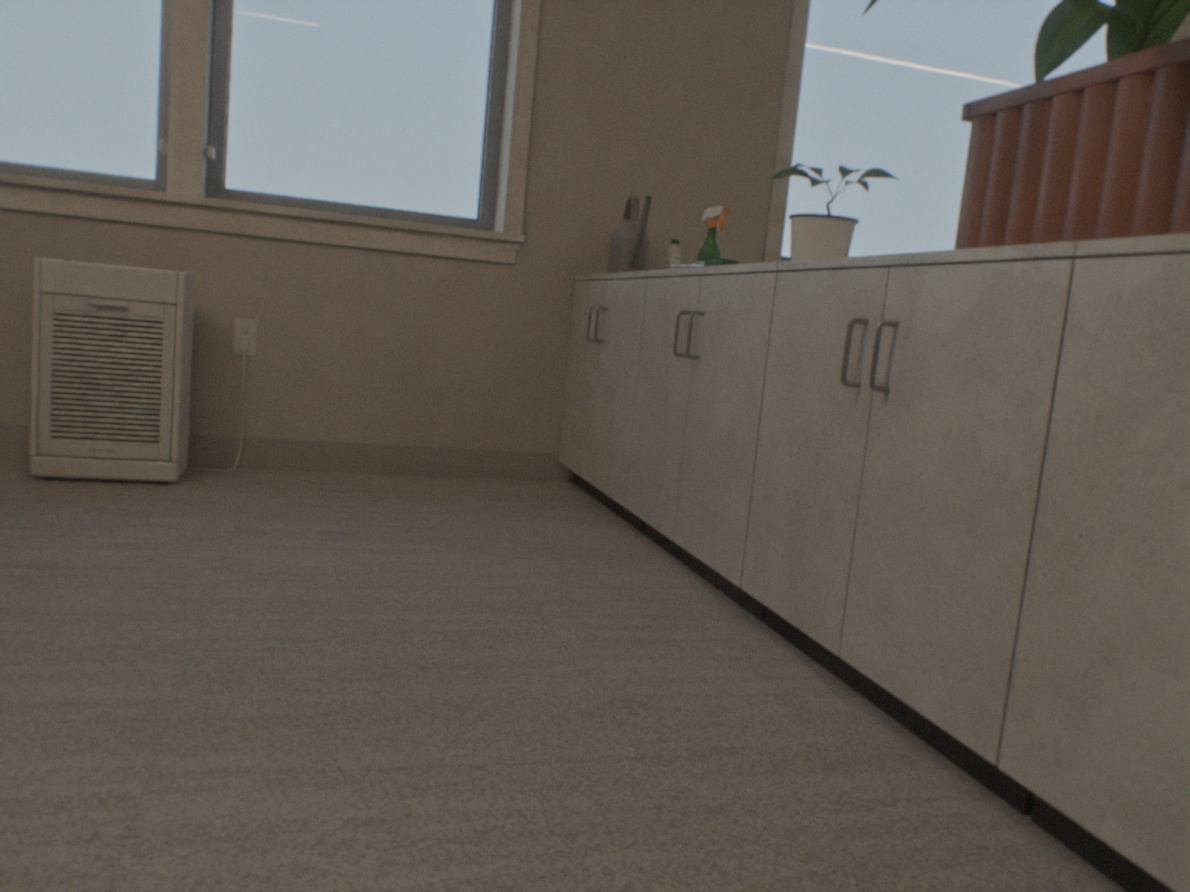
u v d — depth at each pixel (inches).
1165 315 39.21
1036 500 45.65
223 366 119.25
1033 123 52.44
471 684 58.69
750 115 133.52
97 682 53.89
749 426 75.77
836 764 52.38
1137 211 45.44
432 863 39.51
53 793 42.07
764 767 51.19
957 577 50.75
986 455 49.10
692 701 59.32
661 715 56.74
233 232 116.90
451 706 55.19
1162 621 38.55
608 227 130.24
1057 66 65.57
